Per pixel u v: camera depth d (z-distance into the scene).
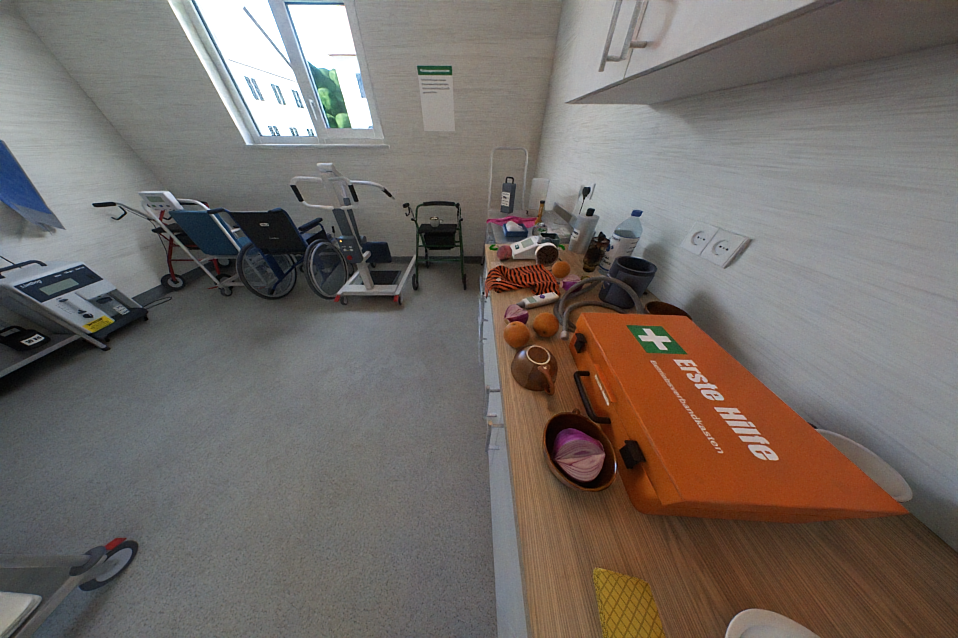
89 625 0.733
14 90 1.543
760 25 0.252
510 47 1.679
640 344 0.420
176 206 1.625
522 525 0.305
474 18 1.588
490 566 0.837
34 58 1.613
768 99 0.470
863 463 0.330
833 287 0.386
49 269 1.502
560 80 1.577
